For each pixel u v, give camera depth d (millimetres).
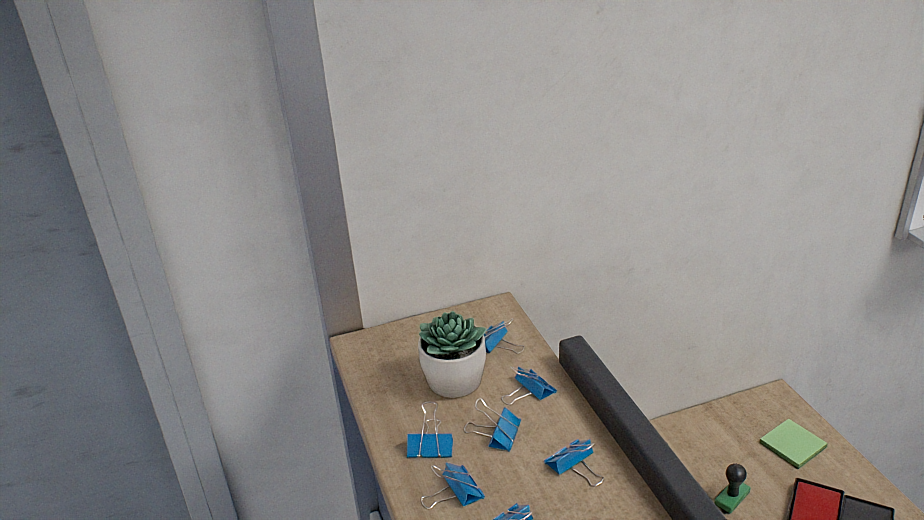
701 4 1107
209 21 957
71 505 1328
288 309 1183
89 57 919
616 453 952
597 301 1308
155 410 1174
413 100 1036
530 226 1192
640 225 1260
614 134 1162
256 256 1125
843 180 1359
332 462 1355
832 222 1399
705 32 1130
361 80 1000
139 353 1121
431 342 1014
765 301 1440
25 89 1007
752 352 1496
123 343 1218
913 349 1659
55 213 1092
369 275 1141
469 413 1020
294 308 1186
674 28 1111
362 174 1062
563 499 900
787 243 1387
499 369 1085
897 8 1221
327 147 1027
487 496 910
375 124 1035
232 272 1125
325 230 1082
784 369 1551
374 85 1009
